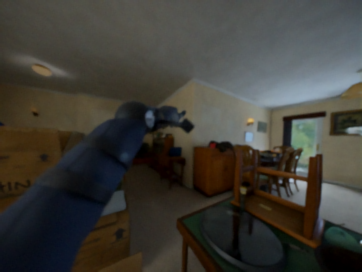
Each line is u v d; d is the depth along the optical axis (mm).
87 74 2327
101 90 3102
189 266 925
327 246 372
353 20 1149
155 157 3789
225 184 2192
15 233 73
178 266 922
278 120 4116
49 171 100
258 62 1800
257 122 3787
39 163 649
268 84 2466
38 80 2660
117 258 753
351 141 2824
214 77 2269
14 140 590
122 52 1692
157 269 896
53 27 1338
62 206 88
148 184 2552
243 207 627
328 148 3129
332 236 442
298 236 470
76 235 92
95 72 2244
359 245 401
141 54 1719
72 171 103
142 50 1640
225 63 1850
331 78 2160
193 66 1954
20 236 73
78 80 2591
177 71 2114
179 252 1037
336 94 2831
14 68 2207
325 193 2413
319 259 329
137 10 1129
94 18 1220
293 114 3768
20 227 75
